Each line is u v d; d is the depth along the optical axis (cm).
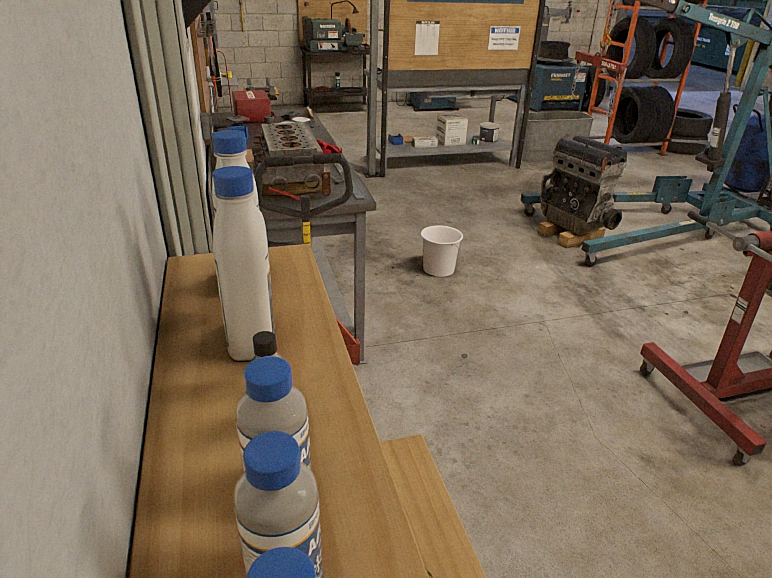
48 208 33.8
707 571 191.6
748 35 377.2
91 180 45.0
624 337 314.3
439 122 565.7
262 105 348.6
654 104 588.7
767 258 201.7
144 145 75.4
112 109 56.4
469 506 213.5
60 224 35.8
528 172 560.0
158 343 65.3
